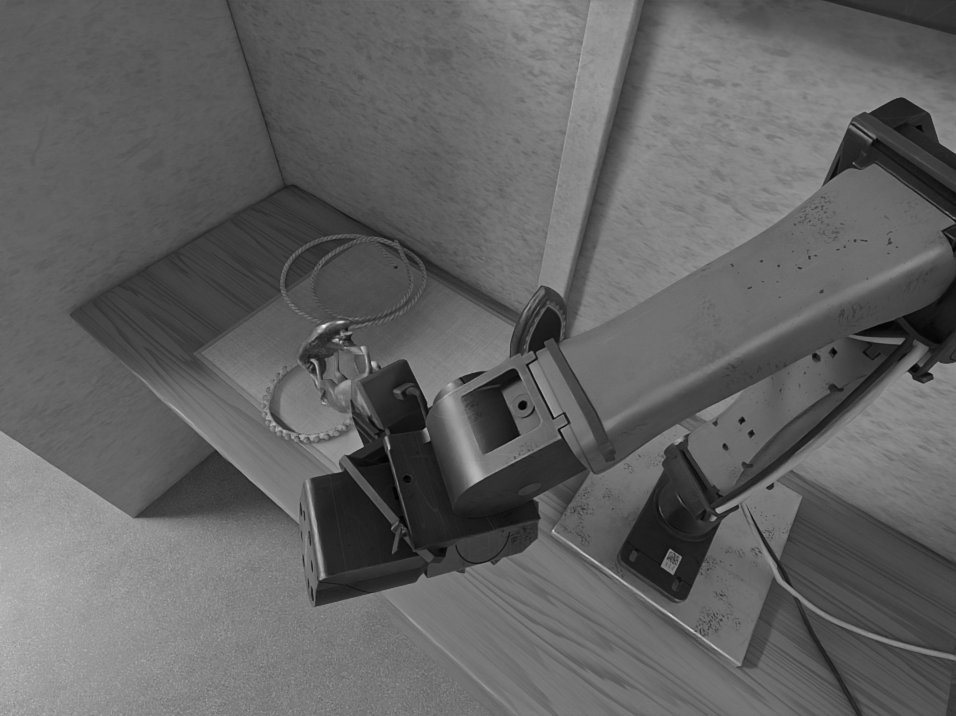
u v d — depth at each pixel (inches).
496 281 29.23
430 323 28.86
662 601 20.20
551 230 23.16
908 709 18.80
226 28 28.46
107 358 32.85
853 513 23.23
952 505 20.38
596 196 21.34
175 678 35.57
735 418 15.49
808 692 19.00
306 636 37.41
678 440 18.74
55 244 27.09
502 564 21.31
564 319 24.44
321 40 25.39
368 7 22.30
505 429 9.49
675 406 8.84
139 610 38.01
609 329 9.40
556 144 20.91
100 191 27.53
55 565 39.64
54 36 22.81
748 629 19.72
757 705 18.69
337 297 29.77
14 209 24.87
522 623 20.01
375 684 35.81
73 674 35.48
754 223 18.00
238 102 31.19
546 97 19.82
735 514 22.45
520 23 18.55
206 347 27.25
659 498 22.01
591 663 19.29
